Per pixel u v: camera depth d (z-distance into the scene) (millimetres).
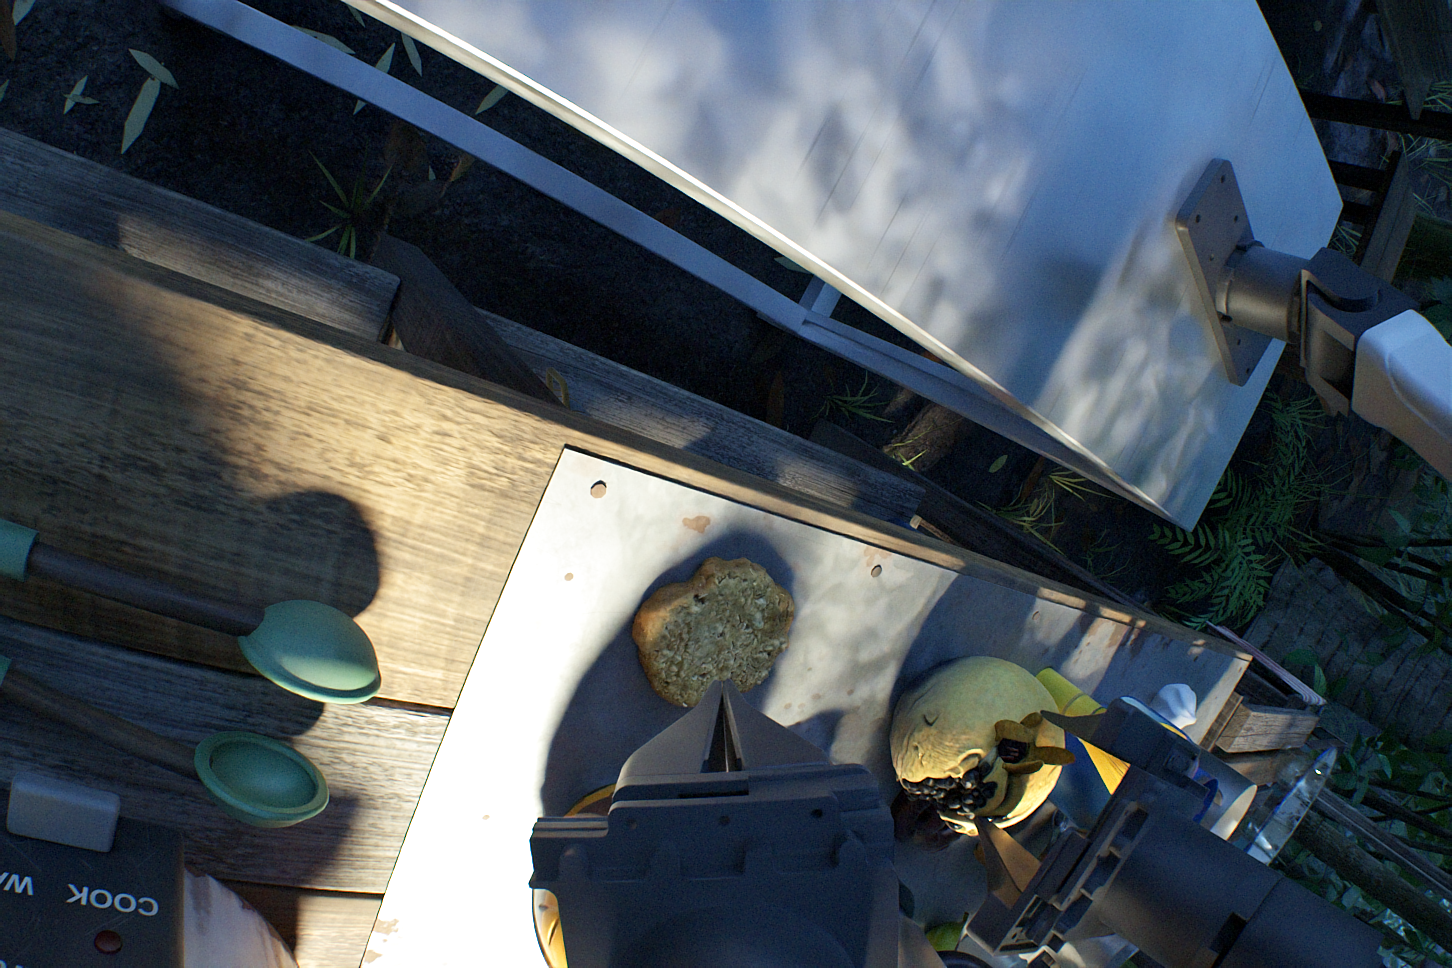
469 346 478
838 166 344
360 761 299
